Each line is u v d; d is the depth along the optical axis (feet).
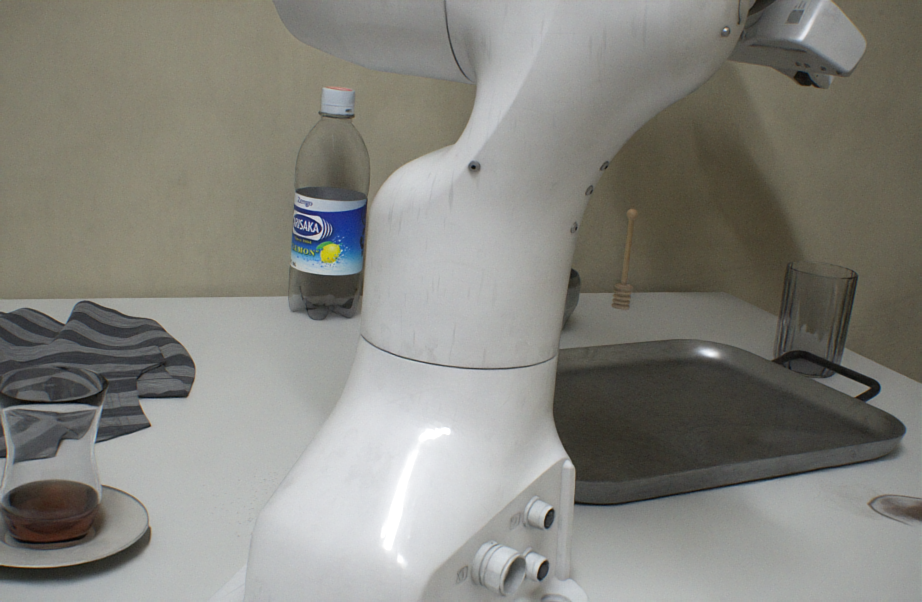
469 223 1.920
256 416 2.947
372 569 1.850
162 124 3.766
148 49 3.686
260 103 3.865
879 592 2.363
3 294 3.727
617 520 2.568
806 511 2.713
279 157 3.939
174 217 3.863
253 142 3.892
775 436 3.143
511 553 1.938
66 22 3.575
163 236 3.867
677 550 2.456
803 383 3.473
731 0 1.773
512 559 1.927
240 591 2.063
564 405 3.216
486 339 1.979
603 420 3.133
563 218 1.972
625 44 1.764
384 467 1.950
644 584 2.299
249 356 3.386
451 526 1.907
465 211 1.914
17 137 3.614
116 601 2.053
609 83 1.807
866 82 4.763
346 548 1.871
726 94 4.530
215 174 3.874
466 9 1.843
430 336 1.981
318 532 1.900
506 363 2.004
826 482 2.894
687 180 4.572
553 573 2.192
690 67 1.798
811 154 4.760
